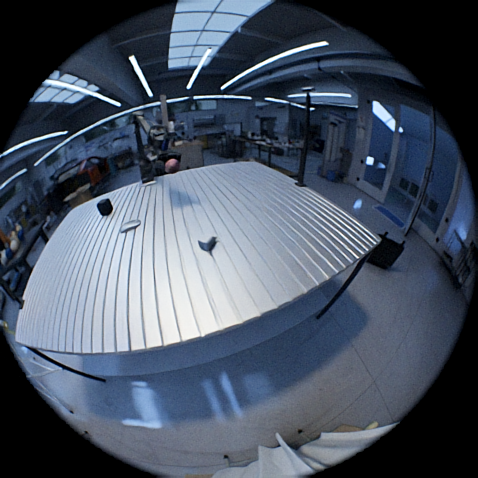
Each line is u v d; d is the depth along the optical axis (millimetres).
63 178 2468
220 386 752
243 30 1235
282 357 892
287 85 5852
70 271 428
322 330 1005
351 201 2740
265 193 844
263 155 5837
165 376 776
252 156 5623
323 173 3750
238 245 537
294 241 539
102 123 4731
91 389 486
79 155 5045
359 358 734
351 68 1006
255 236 565
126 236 595
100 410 358
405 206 2936
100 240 580
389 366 545
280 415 545
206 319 341
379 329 860
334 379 672
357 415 334
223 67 4070
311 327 1042
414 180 3162
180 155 690
